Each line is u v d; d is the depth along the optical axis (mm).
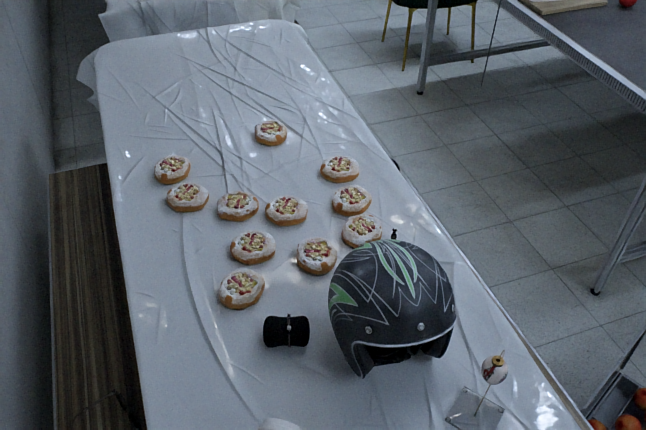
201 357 1242
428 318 1051
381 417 1147
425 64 3297
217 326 1301
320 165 1729
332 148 1791
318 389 1190
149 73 2109
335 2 4363
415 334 1046
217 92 2020
